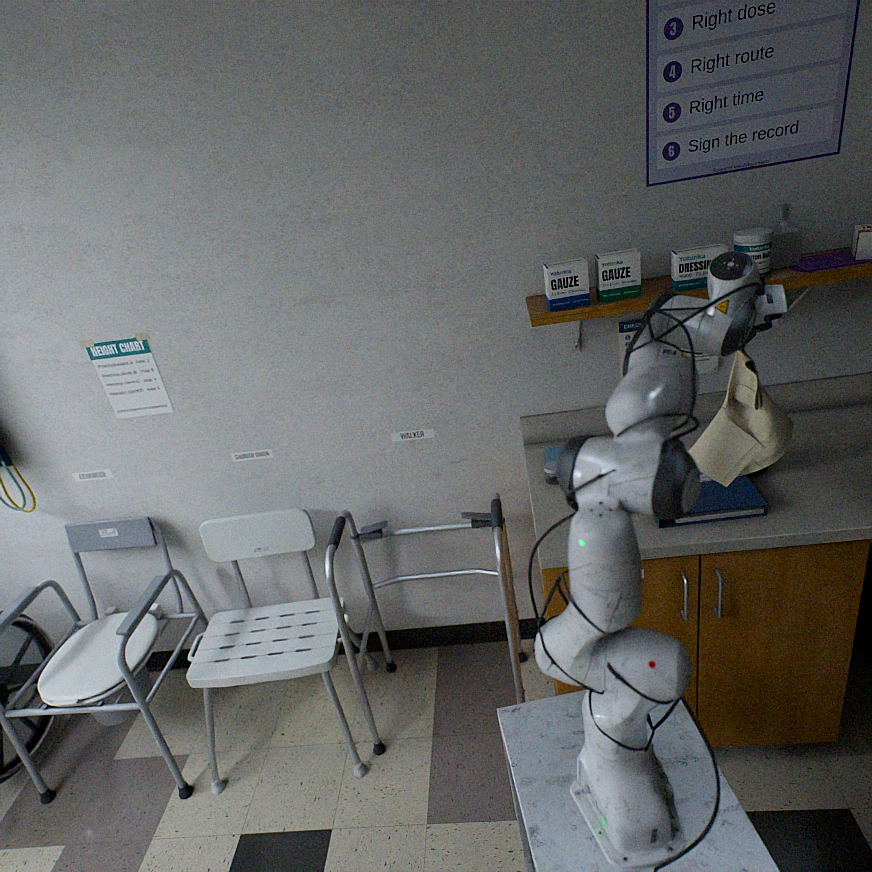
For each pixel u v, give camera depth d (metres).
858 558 1.602
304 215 1.872
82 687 2.125
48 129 1.805
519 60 1.662
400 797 2.094
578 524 0.955
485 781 2.092
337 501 2.342
